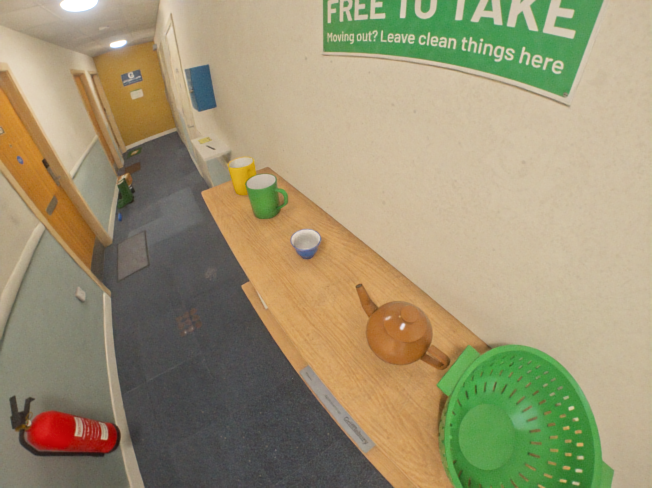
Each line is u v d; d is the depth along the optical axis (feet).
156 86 14.425
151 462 2.779
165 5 4.506
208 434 3.411
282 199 2.214
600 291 0.570
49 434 1.412
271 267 1.614
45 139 4.104
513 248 0.855
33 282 2.641
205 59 3.127
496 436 0.764
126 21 6.019
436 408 0.935
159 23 6.789
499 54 0.563
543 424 0.697
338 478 2.984
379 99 1.091
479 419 0.841
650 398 0.429
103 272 6.203
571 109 0.475
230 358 4.676
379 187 1.404
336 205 1.891
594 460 0.420
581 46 0.363
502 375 0.905
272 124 2.171
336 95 1.316
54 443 1.422
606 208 0.490
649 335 0.429
